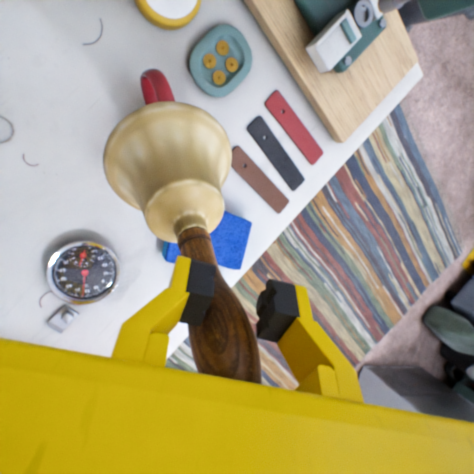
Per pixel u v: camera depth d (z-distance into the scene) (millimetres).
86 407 65
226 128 390
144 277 400
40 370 67
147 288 405
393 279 1698
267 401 78
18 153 318
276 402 78
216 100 377
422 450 81
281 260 1392
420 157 1545
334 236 1470
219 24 357
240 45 360
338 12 364
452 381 2137
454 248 1825
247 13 365
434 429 87
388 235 1599
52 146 327
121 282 390
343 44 357
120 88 337
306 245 1422
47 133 323
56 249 354
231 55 367
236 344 115
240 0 359
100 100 333
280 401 79
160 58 344
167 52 345
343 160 468
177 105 184
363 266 1589
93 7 311
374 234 1561
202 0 345
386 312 1745
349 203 1453
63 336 381
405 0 307
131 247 384
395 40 423
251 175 416
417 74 478
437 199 1667
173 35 343
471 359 1866
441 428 88
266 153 416
